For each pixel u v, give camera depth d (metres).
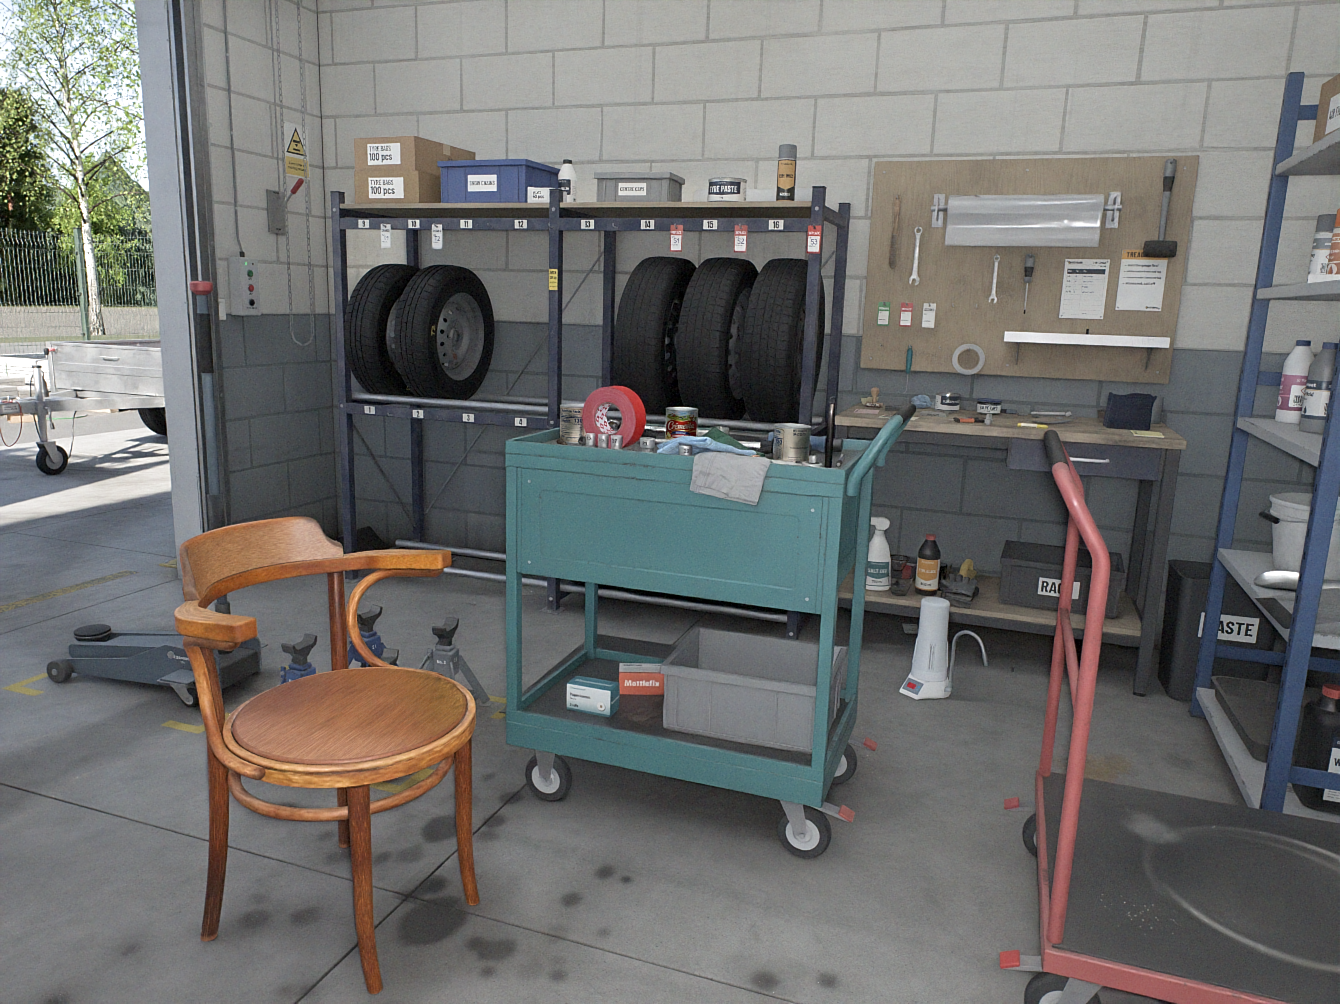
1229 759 2.508
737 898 1.996
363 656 2.028
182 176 3.692
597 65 3.921
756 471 1.961
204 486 3.936
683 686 2.234
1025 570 3.312
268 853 2.103
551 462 2.138
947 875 2.102
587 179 4.024
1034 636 3.693
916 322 3.653
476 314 4.066
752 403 3.347
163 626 3.495
